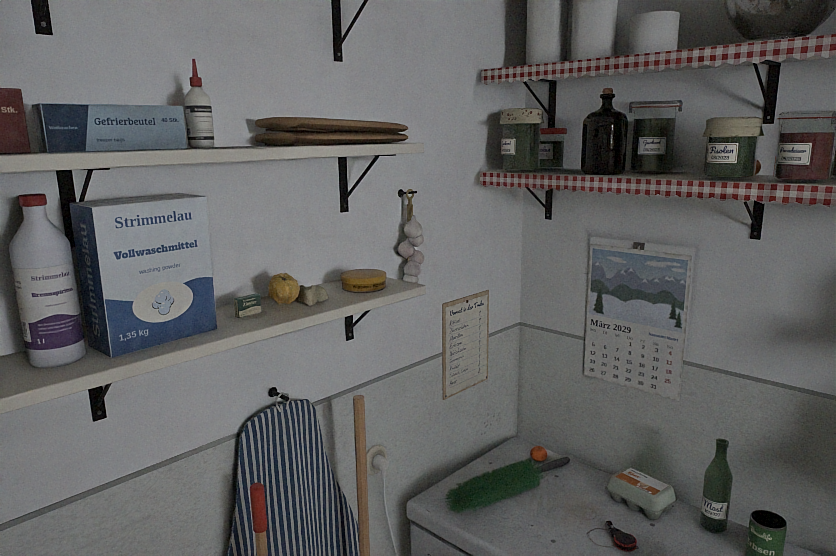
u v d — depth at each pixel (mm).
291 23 1295
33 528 1075
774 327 1554
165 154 944
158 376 1200
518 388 2154
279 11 1271
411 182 1624
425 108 1620
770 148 1490
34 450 1059
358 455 1400
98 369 934
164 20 1108
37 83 981
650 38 1453
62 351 941
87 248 960
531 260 2024
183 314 1062
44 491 1081
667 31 1445
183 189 1180
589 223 1856
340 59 1393
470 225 1830
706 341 1677
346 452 1598
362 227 1523
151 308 1016
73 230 982
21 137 886
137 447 1191
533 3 1644
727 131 1318
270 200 1322
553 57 1654
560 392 2035
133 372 959
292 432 1401
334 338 1512
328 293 1361
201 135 1070
